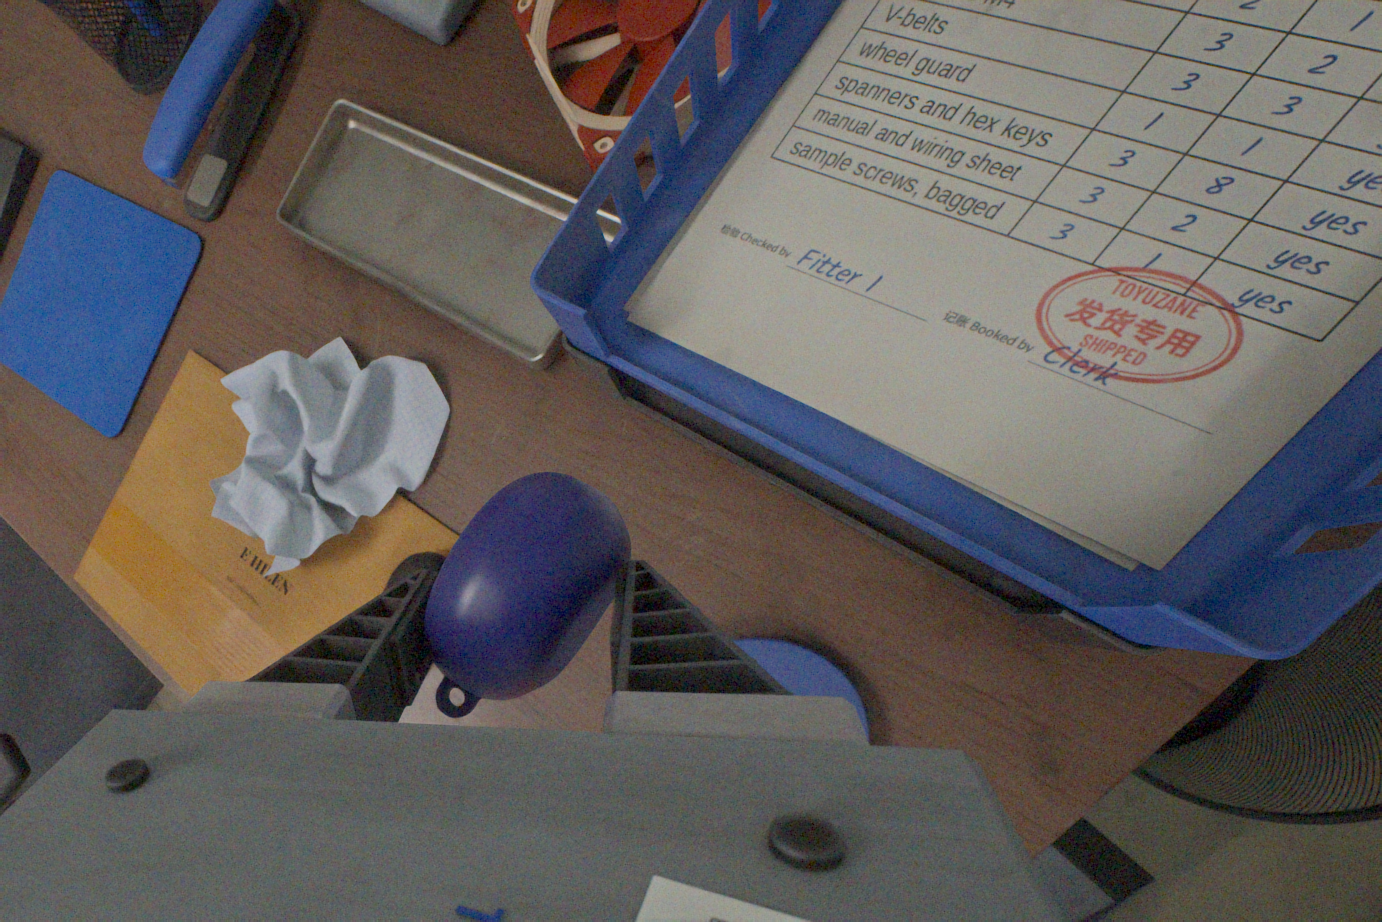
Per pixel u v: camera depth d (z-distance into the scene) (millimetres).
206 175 522
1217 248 237
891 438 278
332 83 482
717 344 307
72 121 604
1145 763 743
